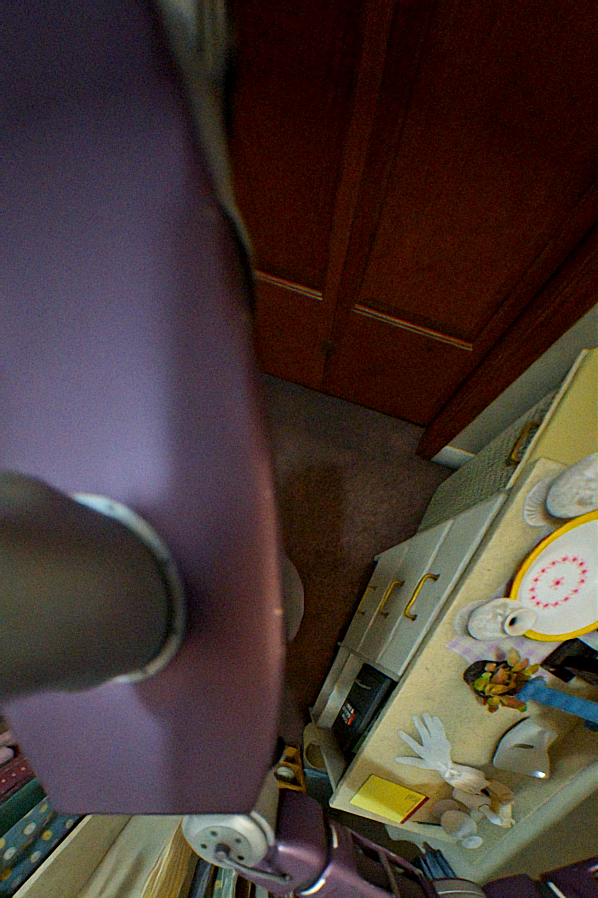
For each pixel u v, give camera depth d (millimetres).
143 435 93
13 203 74
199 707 139
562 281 509
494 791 672
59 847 706
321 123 454
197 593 114
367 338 759
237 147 505
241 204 577
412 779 739
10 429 97
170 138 67
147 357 85
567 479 389
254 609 114
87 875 919
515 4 333
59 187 72
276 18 384
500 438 758
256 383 85
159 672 133
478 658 578
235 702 135
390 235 554
